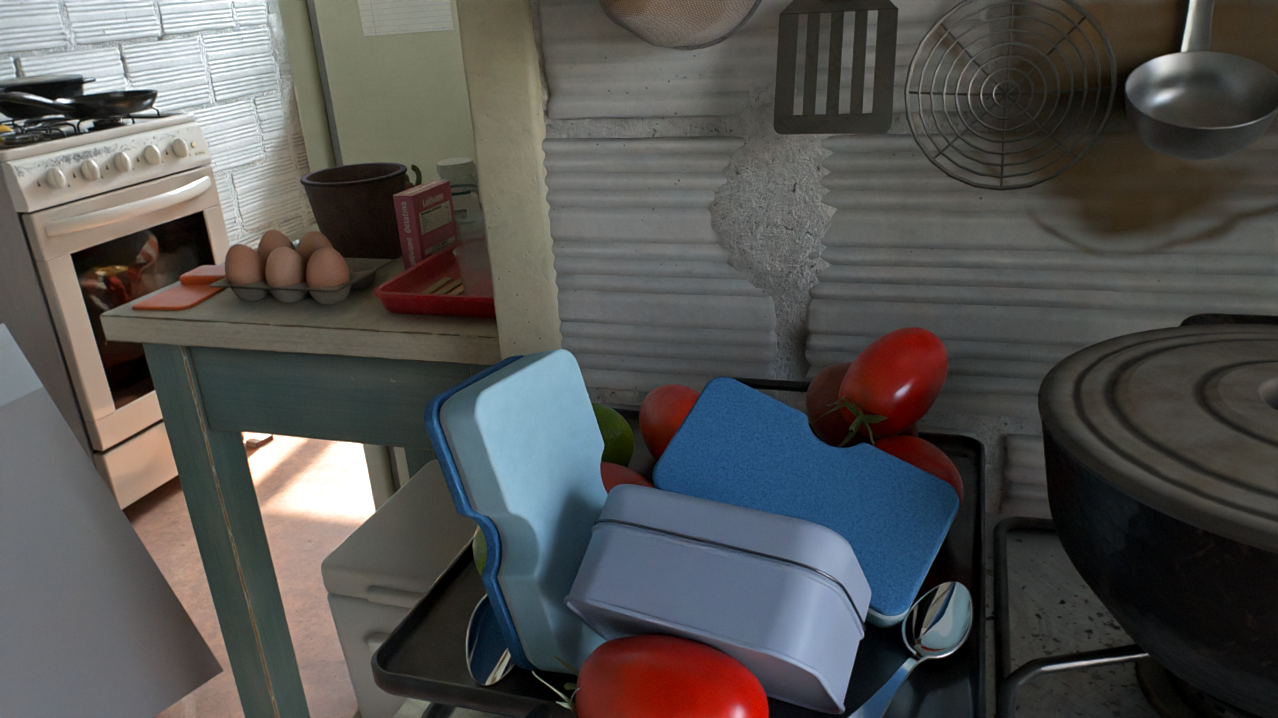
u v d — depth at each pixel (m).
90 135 2.120
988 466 0.741
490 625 0.483
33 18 2.597
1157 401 0.444
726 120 0.700
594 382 0.810
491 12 0.713
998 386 0.707
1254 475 0.381
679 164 0.717
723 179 0.712
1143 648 0.447
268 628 1.184
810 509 0.476
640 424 0.641
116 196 2.166
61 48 2.683
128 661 1.546
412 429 0.985
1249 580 0.360
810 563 0.379
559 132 0.744
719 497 0.486
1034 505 0.733
